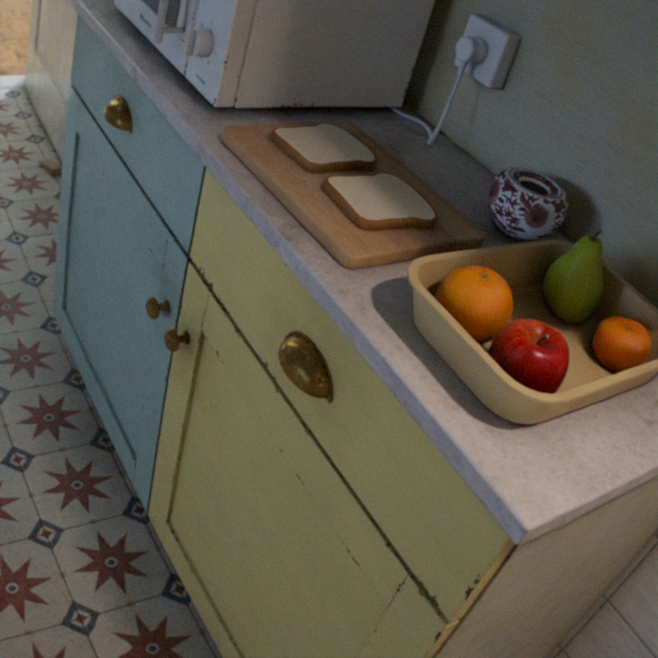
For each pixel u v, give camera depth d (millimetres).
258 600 1105
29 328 1889
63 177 1589
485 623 787
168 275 1169
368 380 777
